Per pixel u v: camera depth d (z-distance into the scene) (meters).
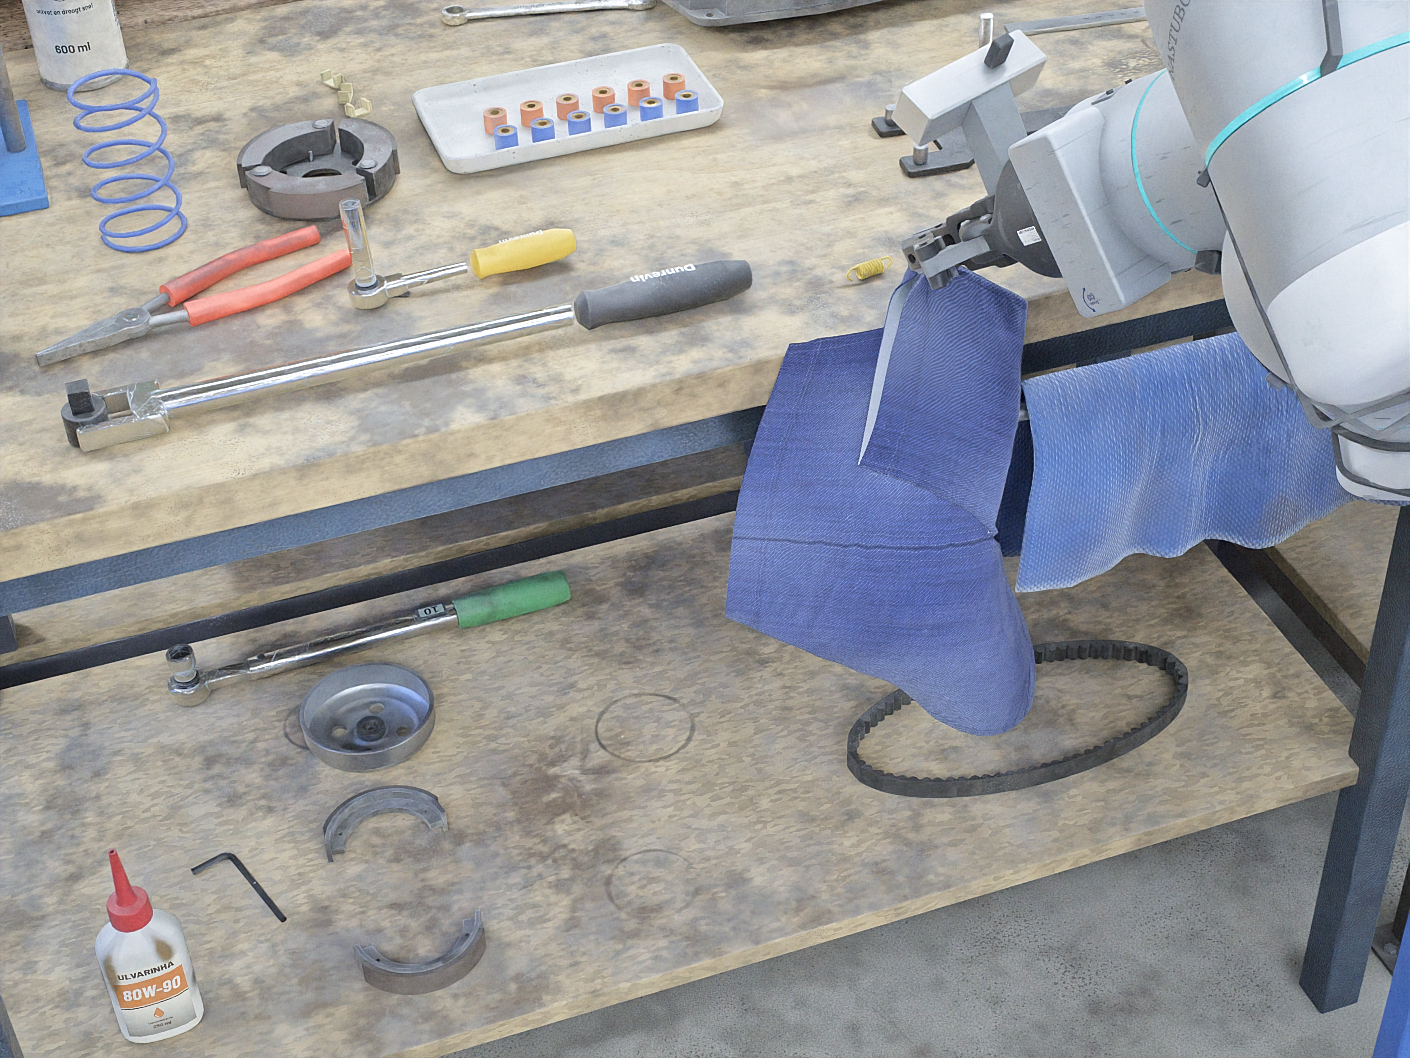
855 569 1.342
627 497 2.162
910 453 1.312
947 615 1.357
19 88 1.567
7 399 1.255
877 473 1.325
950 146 1.441
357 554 2.106
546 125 1.460
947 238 1.227
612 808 1.781
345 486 1.215
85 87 1.557
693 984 2.014
